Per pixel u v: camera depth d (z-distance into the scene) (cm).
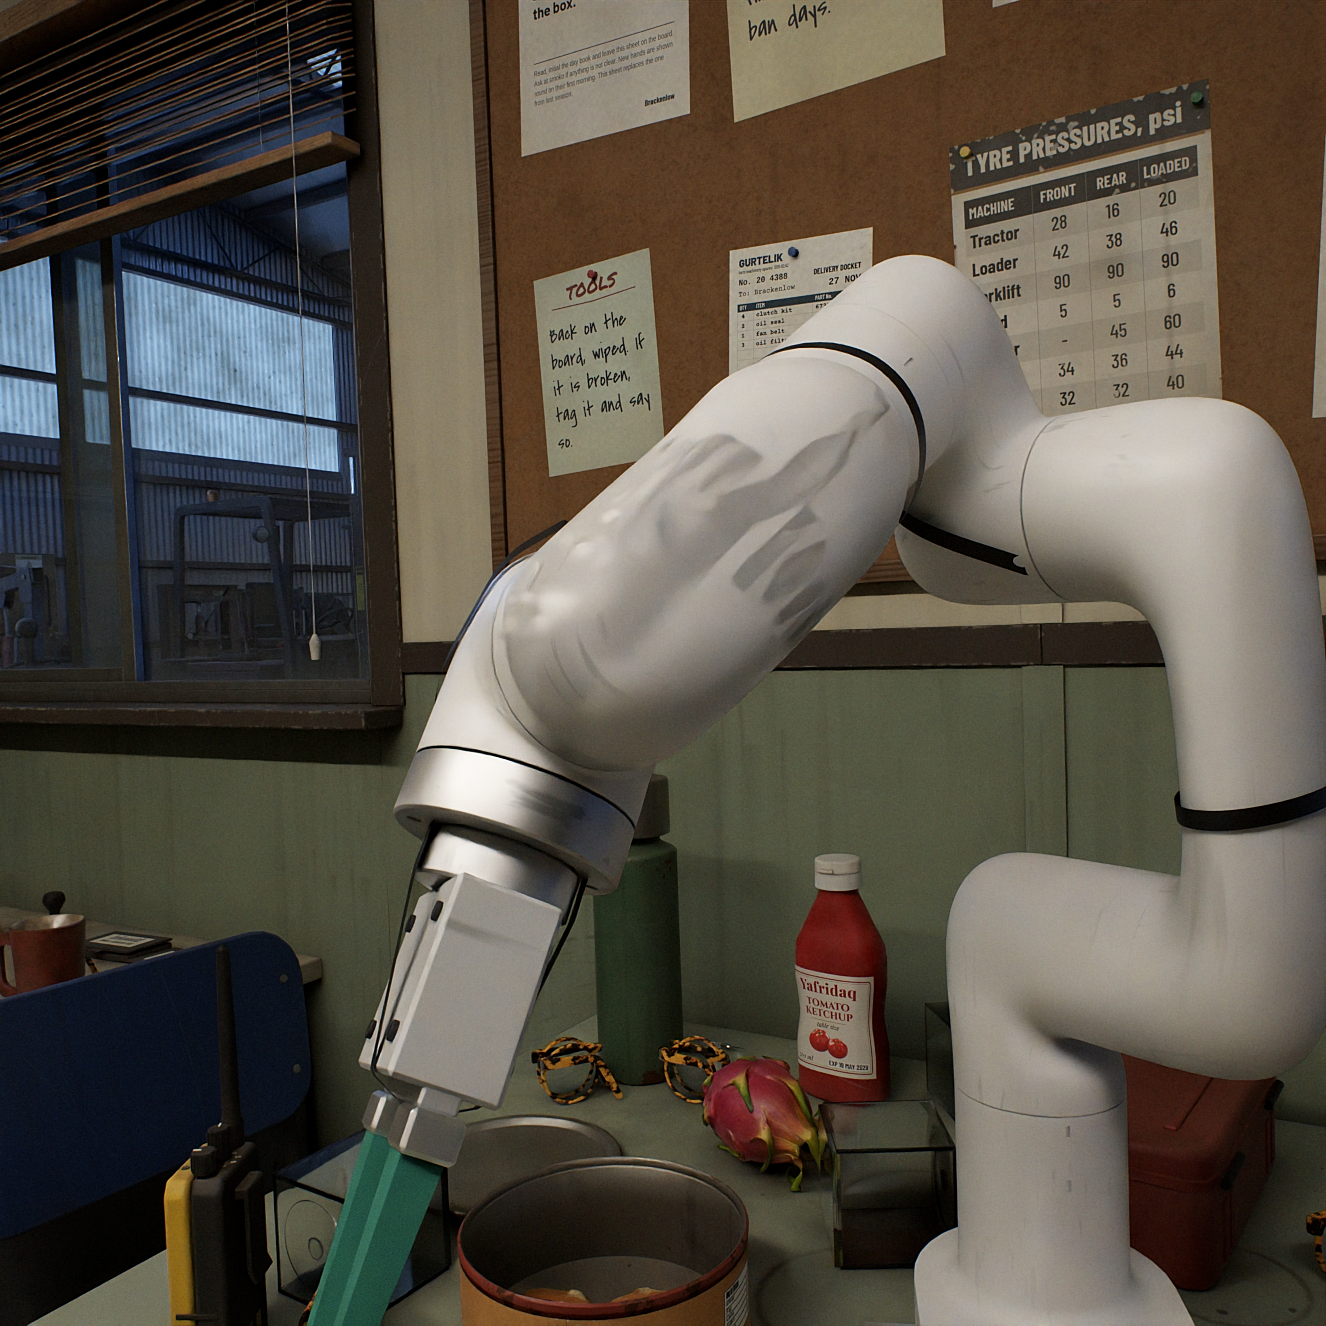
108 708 162.7
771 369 39.0
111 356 174.3
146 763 169.2
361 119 140.6
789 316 113.2
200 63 149.7
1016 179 101.7
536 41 126.4
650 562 33.8
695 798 123.0
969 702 107.6
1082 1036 52.2
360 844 148.2
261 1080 128.9
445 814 36.0
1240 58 92.6
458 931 34.0
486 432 134.4
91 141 164.3
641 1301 60.7
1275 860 44.2
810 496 36.6
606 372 124.1
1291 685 43.9
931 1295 57.1
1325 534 91.0
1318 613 45.2
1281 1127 93.4
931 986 111.0
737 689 35.2
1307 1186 83.9
